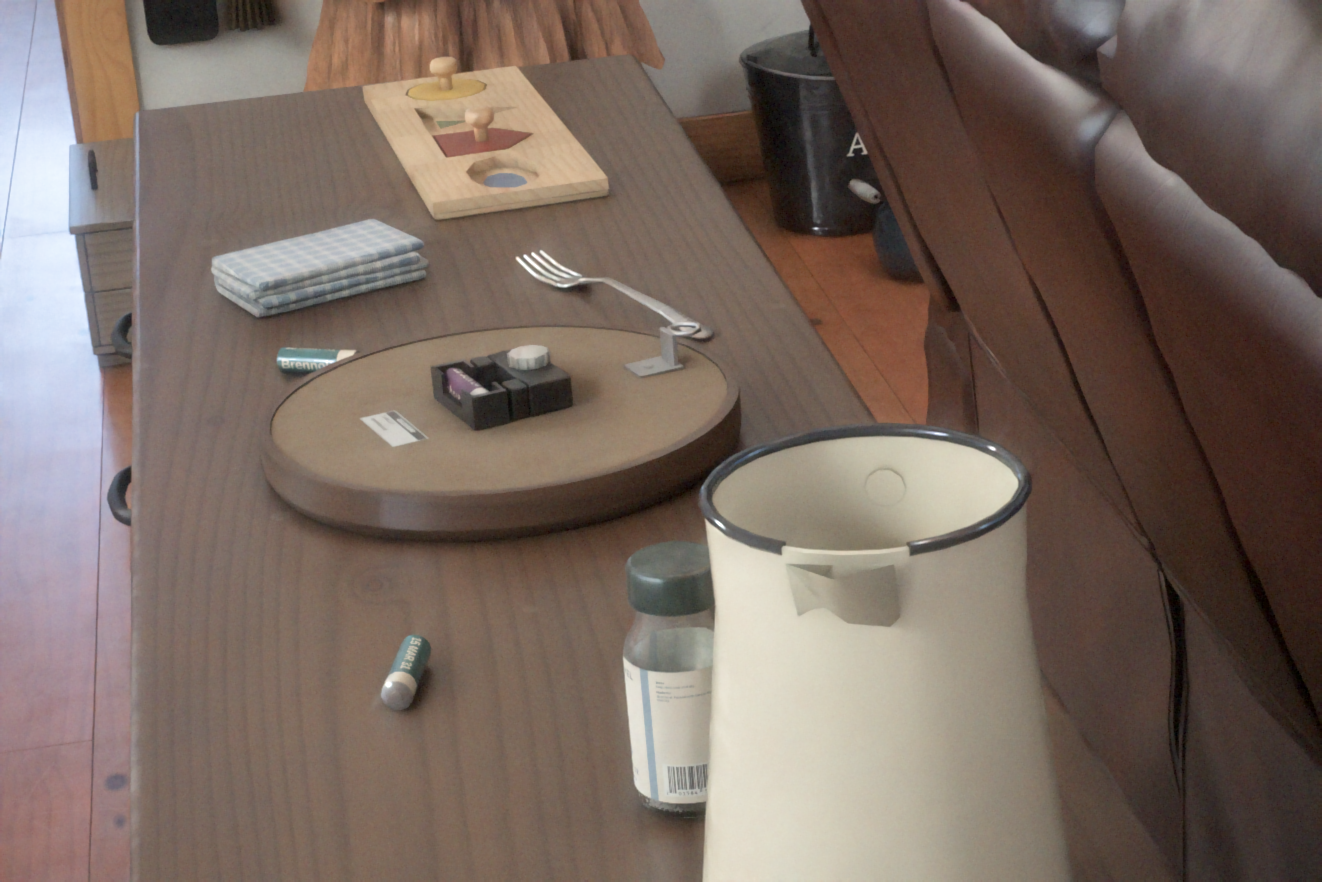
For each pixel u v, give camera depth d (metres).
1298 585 1.606
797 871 0.982
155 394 1.738
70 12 4.444
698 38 4.631
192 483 1.603
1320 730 1.823
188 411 1.707
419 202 2.058
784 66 4.322
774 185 4.433
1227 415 1.570
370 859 1.205
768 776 0.981
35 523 3.606
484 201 2.018
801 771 0.972
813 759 0.968
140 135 2.282
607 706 1.316
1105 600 2.343
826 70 4.290
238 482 1.599
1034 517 2.566
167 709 1.348
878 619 0.945
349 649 1.392
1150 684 2.291
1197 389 1.625
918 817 0.969
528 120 2.185
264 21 4.450
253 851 1.219
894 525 1.046
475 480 1.505
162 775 1.288
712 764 1.014
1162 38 1.506
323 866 1.203
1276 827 2.023
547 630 1.395
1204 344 1.536
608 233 1.959
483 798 1.246
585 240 1.949
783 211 4.439
